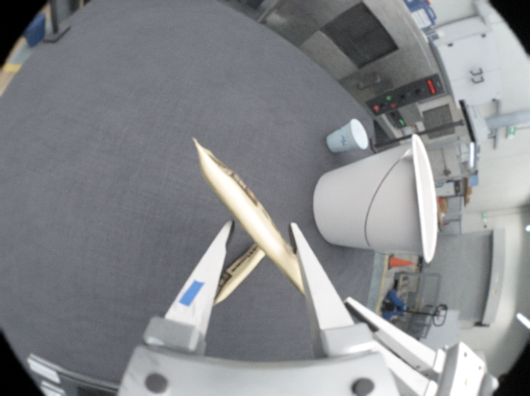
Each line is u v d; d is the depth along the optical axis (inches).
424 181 15.43
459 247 144.92
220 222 12.61
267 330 13.52
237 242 13.15
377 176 12.32
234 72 14.53
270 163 15.64
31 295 3.61
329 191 16.45
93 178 7.94
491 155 55.65
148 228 9.81
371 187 12.57
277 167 16.03
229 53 14.41
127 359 6.90
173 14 10.86
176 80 11.41
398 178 10.68
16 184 3.90
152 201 10.14
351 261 21.29
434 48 27.47
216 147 13.00
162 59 10.66
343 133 18.41
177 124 11.41
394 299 97.95
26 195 4.57
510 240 81.03
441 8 14.65
